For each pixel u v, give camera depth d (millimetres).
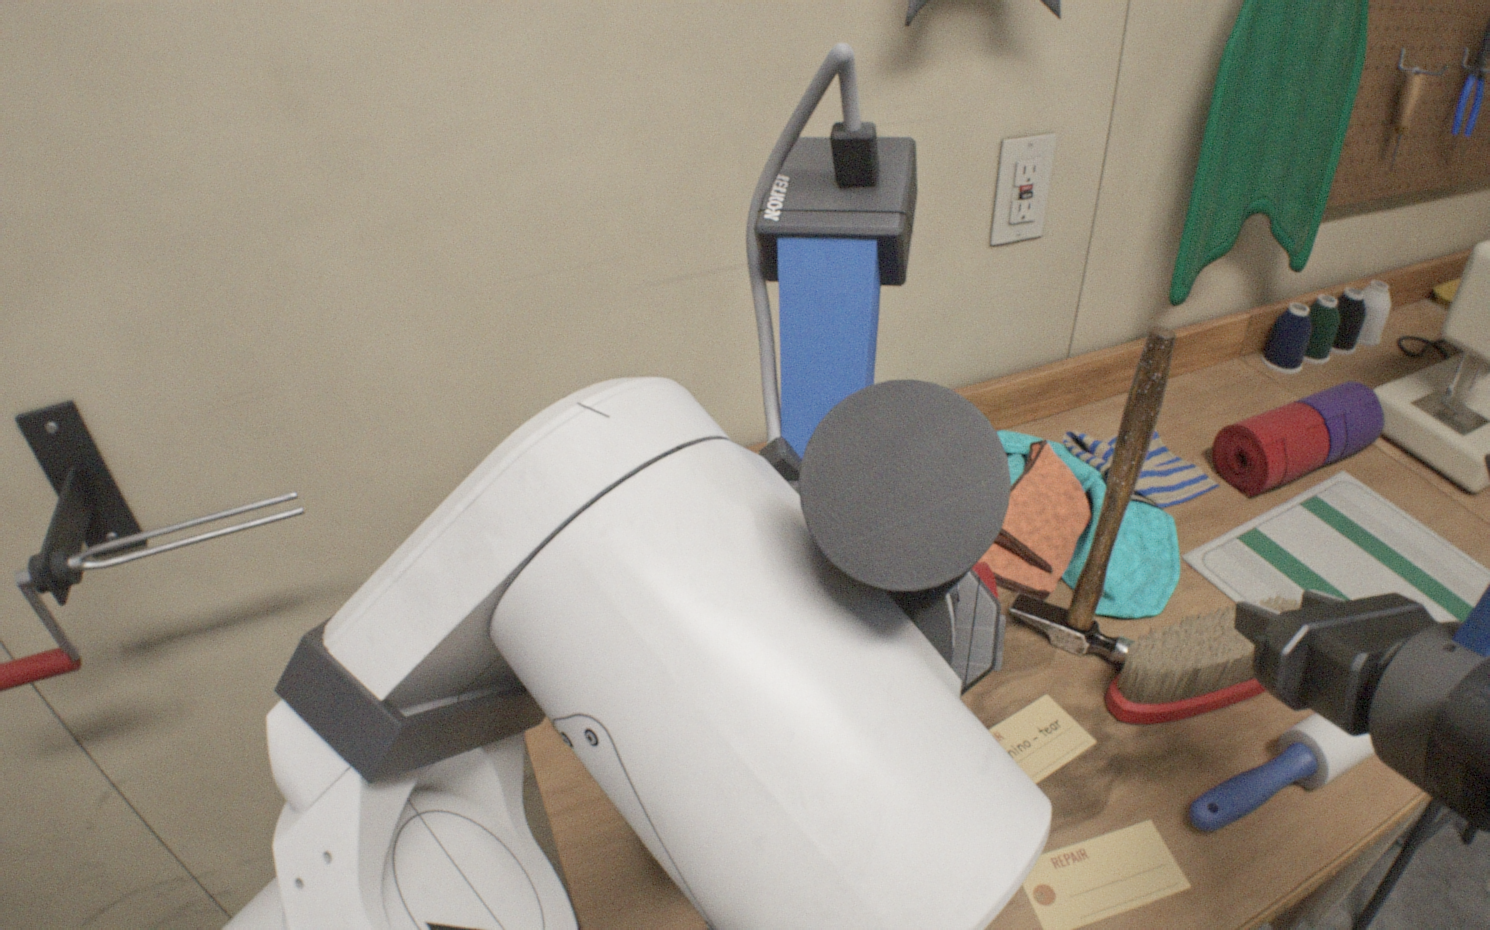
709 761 140
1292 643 456
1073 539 846
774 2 679
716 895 143
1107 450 947
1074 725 706
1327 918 1275
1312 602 534
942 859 134
